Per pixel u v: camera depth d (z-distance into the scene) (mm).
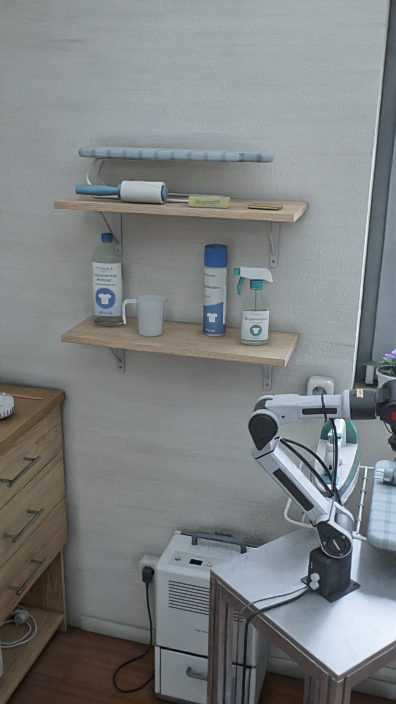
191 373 2069
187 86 1816
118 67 1850
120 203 1751
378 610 1428
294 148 1790
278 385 2004
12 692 2146
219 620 1558
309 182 1806
